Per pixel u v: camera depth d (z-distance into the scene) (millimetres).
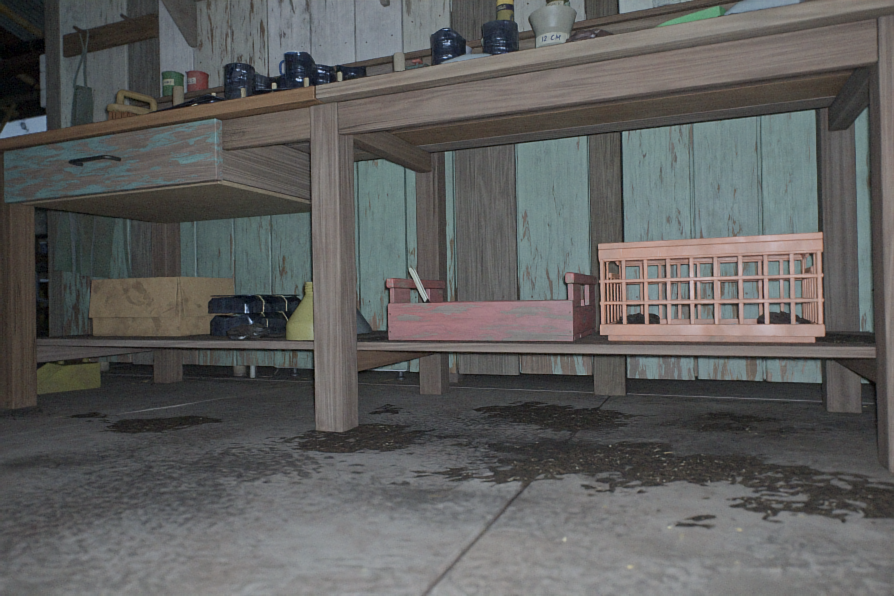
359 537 753
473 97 1238
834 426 1317
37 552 727
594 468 1030
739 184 1660
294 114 1396
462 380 2152
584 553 694
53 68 2639
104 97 2528
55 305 2634
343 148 1375
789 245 1161
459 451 1165
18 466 1115
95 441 1311
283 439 1295
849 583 610
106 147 1572
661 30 1074
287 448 1215
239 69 1747
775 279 1419
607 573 643
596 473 1004
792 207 1614
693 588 607
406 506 859
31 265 1798
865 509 814
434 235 1856
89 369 2145
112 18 2511
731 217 1667
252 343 1524
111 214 1953
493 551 704
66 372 2093
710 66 1077
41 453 1214
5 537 777
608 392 1786
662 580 625
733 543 714
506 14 1761
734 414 1469
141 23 2425
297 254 2181
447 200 1971
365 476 1012
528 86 1196
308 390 1995
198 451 1205
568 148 1829
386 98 1310
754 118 1647
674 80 1098
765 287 1181
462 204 1953
